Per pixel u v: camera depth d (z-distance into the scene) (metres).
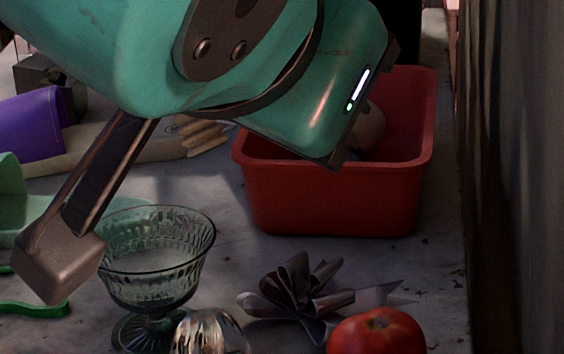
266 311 0.804
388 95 1.042
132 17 0.246
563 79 0.648
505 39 1.043
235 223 0.937
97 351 0.782
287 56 0.333
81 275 0.374
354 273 0.859
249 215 0.948
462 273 0.851
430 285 0.838
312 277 0.784
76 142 1.058
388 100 1.044
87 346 0.788
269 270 0.869
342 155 0.398
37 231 0.353
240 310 0.821
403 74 1.032
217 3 0.263
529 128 0.834
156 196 0.987
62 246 0.368
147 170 1.034
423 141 0.890
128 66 0.257
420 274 0.853
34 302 0.842
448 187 0.976
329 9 0.360
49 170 1.031
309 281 0.814
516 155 0.935
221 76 0.299
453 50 2.259
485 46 1.320
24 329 0.810
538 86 0.775
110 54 0.254
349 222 0.894
